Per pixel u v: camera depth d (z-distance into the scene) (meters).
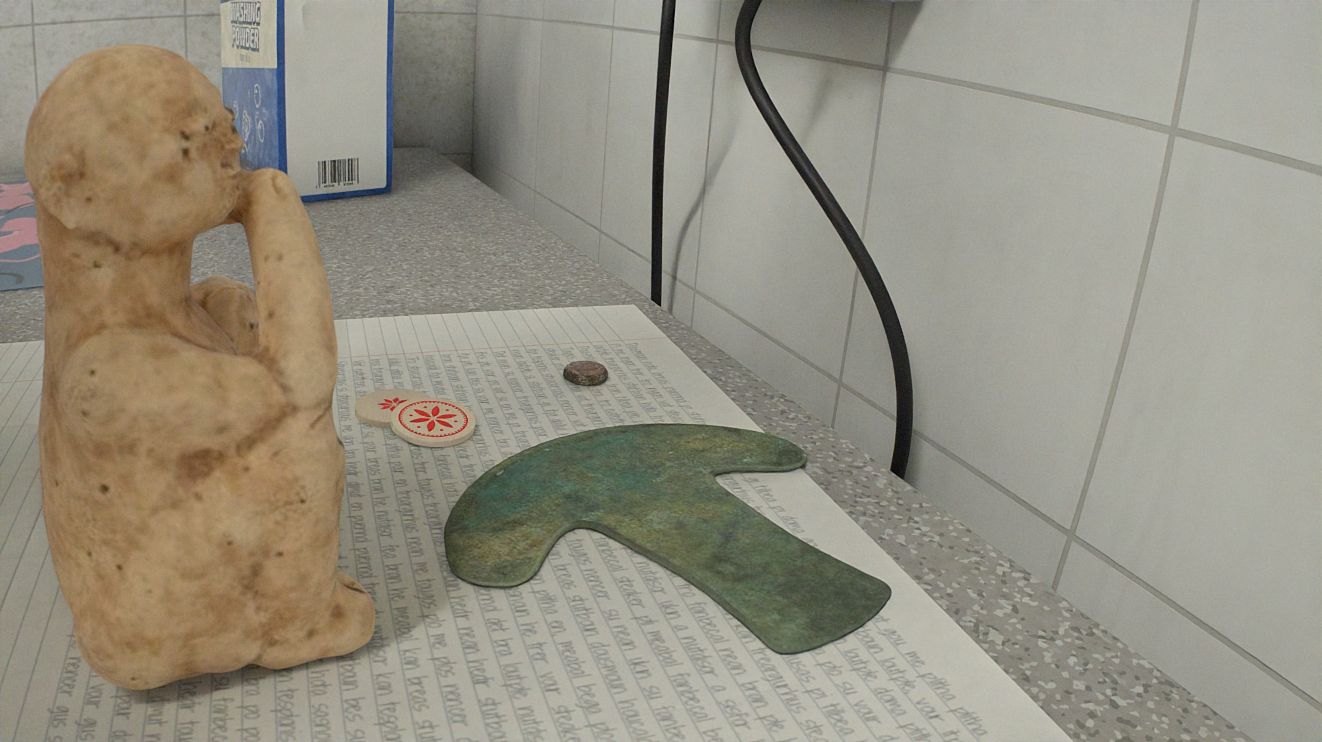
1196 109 0.258
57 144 0.158
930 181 0.374
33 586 0.230
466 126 0.967
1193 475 0.276
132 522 0.179
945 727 0.216
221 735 0.192
